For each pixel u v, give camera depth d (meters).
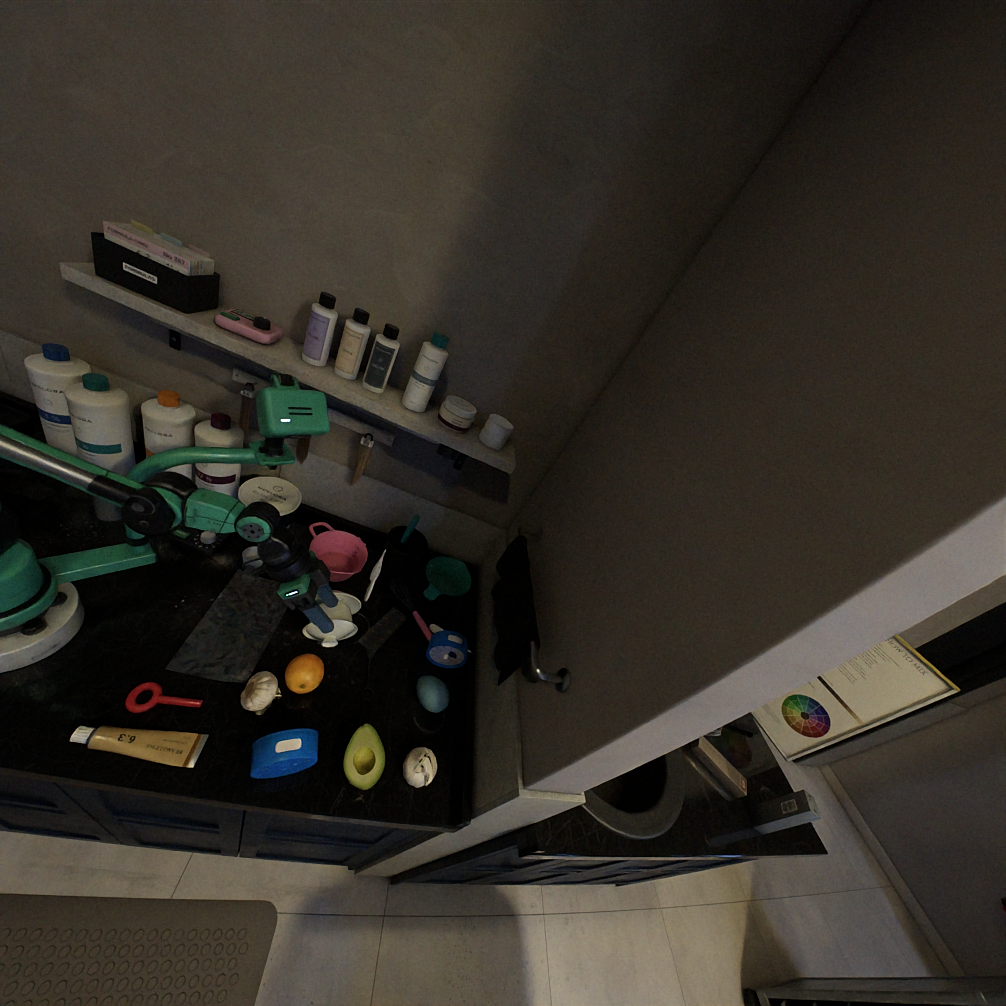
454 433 0.679
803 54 0.438
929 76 0.299
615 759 0.406
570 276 0.606
